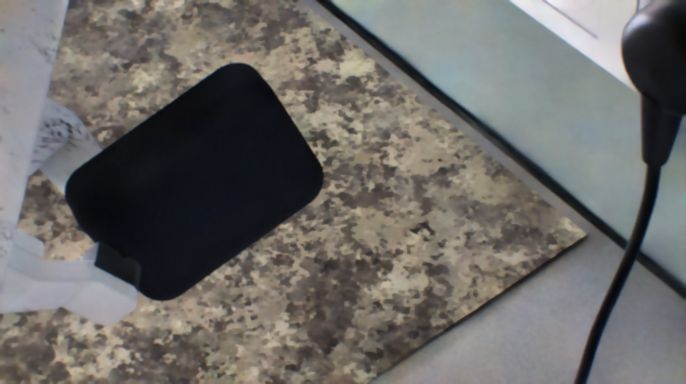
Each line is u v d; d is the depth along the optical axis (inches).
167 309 26.47
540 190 28.01
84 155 18.05
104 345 25.99
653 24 18.88
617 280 22.93
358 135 29.17
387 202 27.93
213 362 25.63
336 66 30.54
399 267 26.85
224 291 26.68
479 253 26.98
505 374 25.22
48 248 27.58
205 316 26.32
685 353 25.33
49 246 27.61
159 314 26.40
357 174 28.46
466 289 26.44
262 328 26.07
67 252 27.49
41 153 17.95
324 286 26.64
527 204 27.73
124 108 30.01
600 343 25.55
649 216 21.48
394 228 27.49
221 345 25.87
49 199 28.42
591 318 25.93
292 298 26.49
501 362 25.39
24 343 26.11
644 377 25.04
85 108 30.07
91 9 32.15
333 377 25.29
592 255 26.88
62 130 17.88
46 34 18.08
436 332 25.83
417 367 25.41
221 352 25.77
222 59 30.86
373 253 27.11
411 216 27.67
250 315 26.28
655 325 25.76
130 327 26.23
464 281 26.56
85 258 17.53
